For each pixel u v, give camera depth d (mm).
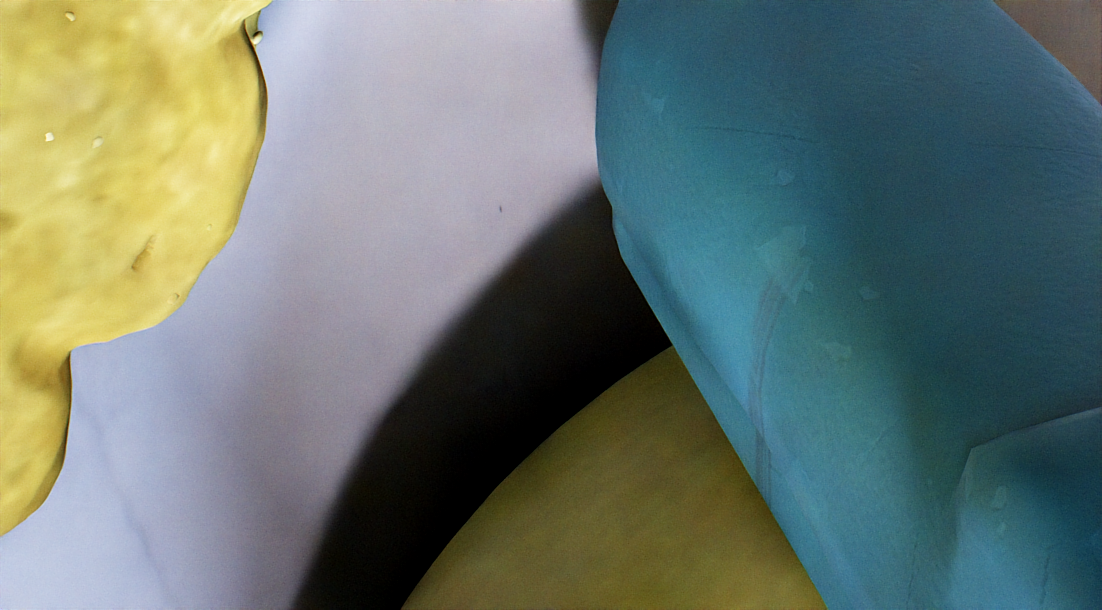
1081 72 125
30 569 82
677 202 72
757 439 69
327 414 91
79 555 84
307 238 86
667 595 70
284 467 90
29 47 58
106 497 83
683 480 75
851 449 60
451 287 93
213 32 63
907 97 73
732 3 79
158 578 87
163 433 84
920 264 64
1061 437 51
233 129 66
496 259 94
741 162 70
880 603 58
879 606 58
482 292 95
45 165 59
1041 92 74
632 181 76
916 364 59
